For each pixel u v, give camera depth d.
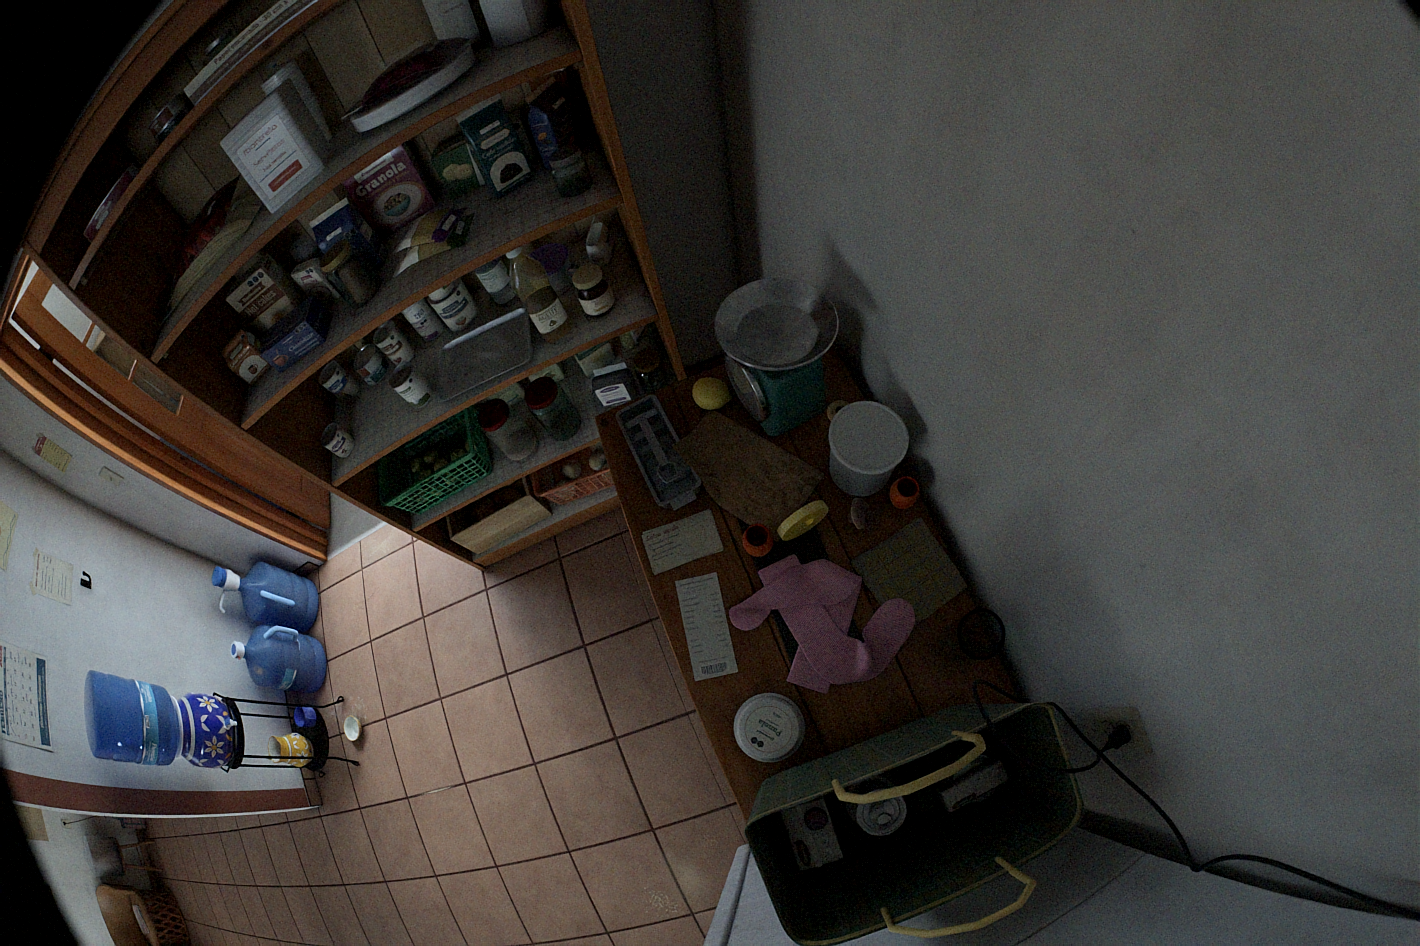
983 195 0.431
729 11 0.654
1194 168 0.205
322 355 0.672
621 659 1.680
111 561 0.637
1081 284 0.374
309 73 0.363
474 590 1.754
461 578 1.768
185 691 0.904
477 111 0.592
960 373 0.648
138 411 0.663
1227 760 0.354
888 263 0.689
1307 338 0.185
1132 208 0.277
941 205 0.504
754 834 0.511
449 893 1.372
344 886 1.318
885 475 0.920
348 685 1.620
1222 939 0.227
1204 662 0.376
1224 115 0.156
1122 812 0.577
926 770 0.761
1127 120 0.230
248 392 0.666
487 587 1.758
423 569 1.780
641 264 0.969
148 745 0.520
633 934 1.369
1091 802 0.666
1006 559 0.727
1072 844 0.586
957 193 0.466
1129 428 0.395
